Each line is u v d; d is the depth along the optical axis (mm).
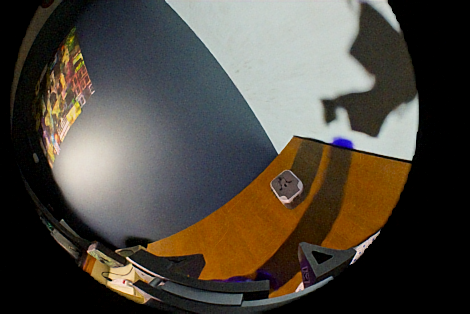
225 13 226
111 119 340
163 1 363
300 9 102
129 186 355
